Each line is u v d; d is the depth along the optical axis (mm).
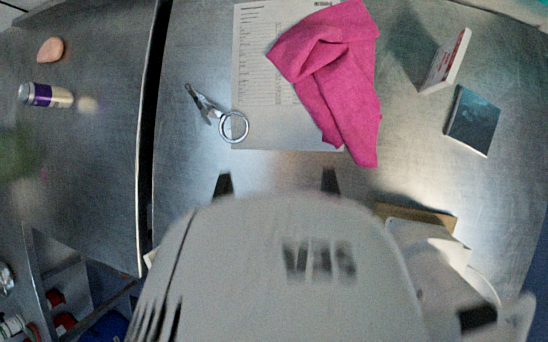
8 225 638
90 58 469
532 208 339
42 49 474
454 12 344
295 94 417
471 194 369
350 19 382
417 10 359
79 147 494
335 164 415
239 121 440
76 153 498
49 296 1136
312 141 419
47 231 556
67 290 1372
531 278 1054
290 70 386
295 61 378
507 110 340
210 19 434
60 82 496
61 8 438
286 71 392
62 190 521
